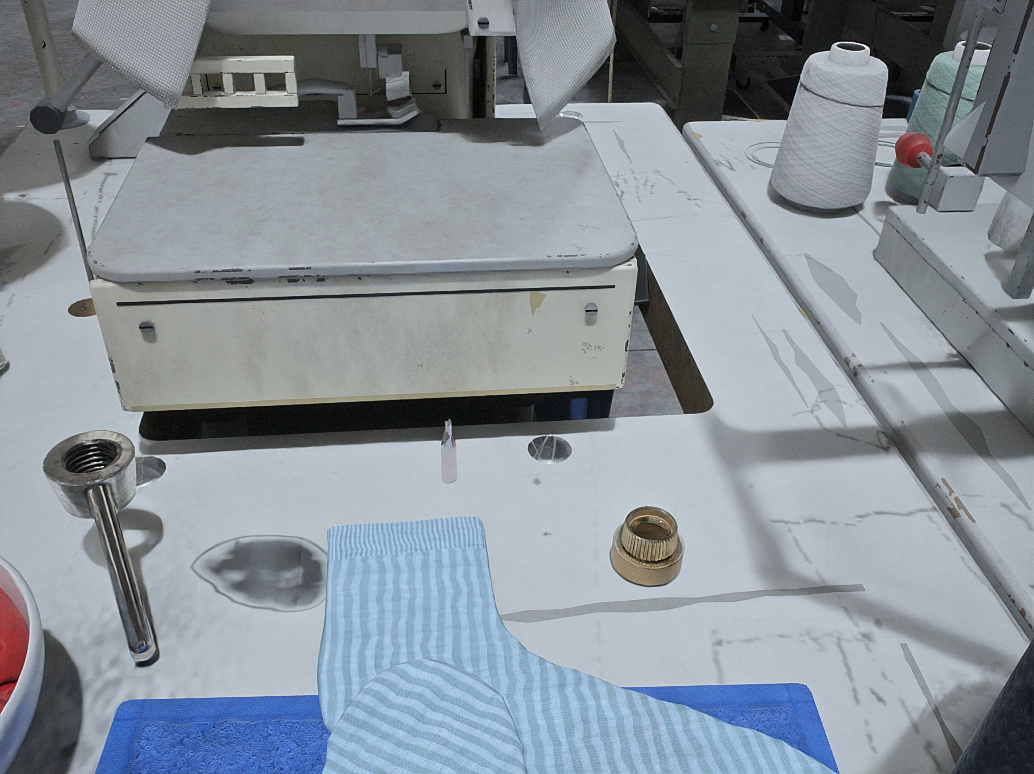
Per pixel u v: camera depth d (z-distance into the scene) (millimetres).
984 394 513
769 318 570
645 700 338
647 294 624
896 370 529
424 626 368
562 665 361
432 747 316
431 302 411
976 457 469
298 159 481
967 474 458
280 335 412
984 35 780
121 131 724
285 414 541
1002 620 385
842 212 694
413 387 437
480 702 332
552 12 483
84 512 362
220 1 450
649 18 3758
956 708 350
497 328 423
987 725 230
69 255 610
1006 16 215
